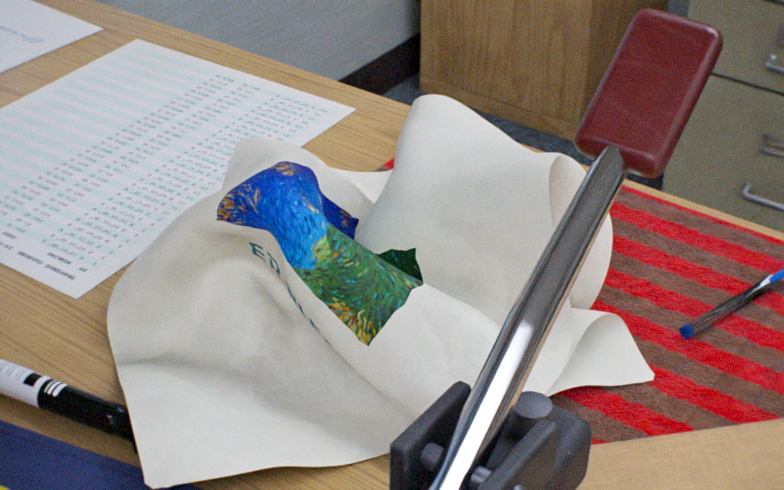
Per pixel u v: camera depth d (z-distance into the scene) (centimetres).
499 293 64.0
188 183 80.4
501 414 46.2
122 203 78.3
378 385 59.8
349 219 71.6
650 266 72.7
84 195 79.1
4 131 86.0
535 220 61.5
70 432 60.8
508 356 46.4
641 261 73.1
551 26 260.2
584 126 49.5
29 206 77.9
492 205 62.6
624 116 48.9
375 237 66.7
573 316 64.2
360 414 61.9
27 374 61.8
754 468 58.2
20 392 61.5
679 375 64.4
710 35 49.1
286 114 88.6
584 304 67.0
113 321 66.6
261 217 62.0
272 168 64.6
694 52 48.9
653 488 57.1
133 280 66.0
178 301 66.6
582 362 64.6
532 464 46.0
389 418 61.5
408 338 59.3
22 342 66.6
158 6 216.8
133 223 76.4
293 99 90.5
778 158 209.3
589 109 49.8
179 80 92.9
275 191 62.0
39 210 77.5
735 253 73.9
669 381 64.0
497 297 64.2
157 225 76.2
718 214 78.3
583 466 52.1
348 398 62.9
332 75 269.0
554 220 63.9
